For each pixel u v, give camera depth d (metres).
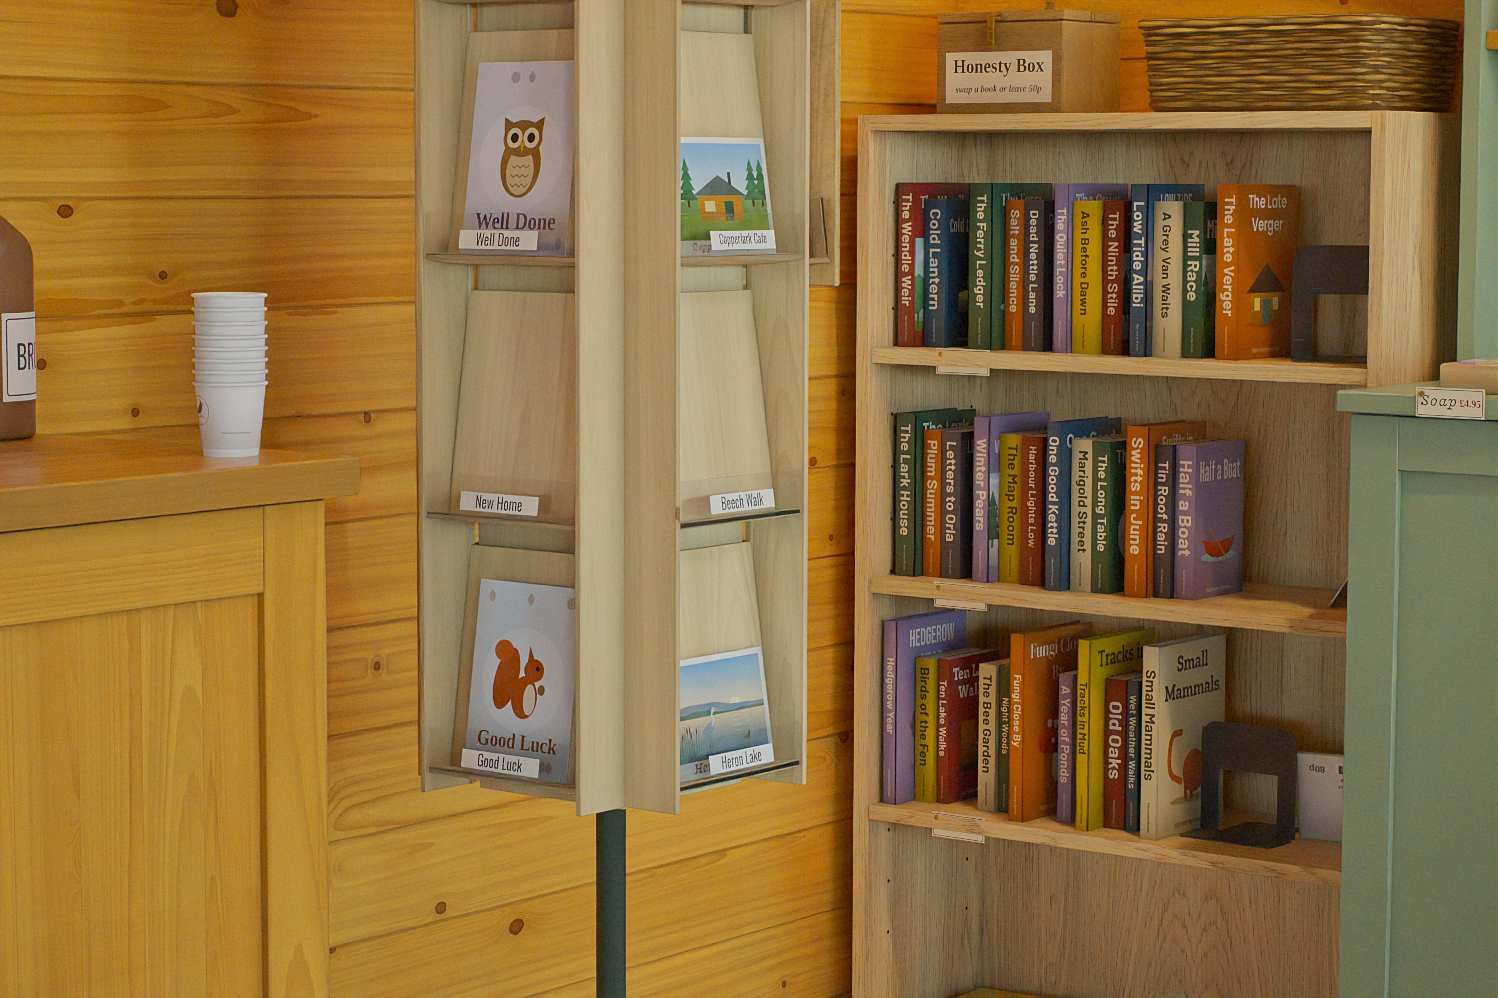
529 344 2.955
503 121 2.933
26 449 2.807
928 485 4.078
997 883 4.307
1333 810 3.873
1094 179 4.138
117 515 2.540
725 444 2.988
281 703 2.723
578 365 2.853
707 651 2.996
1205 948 4.124
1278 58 3.710
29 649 2.522
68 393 3.155
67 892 2.567
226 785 2.692
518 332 2.964
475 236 2.917
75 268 3.152
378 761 3.519
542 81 2.909
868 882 4.117
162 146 3.228
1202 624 4.092
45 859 2.547
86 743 2.573
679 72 2.841
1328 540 3.978
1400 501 3.450
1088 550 3.937
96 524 2.557
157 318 3.237
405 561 3.532
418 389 2.970
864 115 4.023
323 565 2.751
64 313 3.145
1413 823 3.468
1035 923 4.276
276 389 3.368
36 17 3.096
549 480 2.931
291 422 3.388
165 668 2.632
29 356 2.906
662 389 2.874
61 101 3.126
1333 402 3.960
